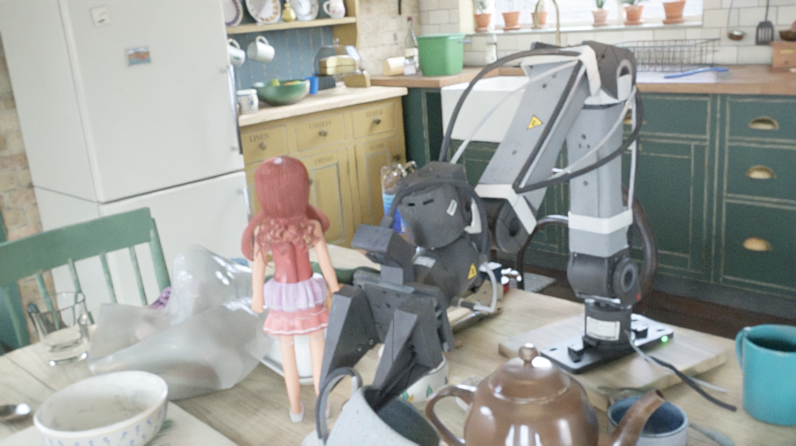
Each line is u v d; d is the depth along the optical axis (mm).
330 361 712
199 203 2914
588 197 979
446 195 737
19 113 2973
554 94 864
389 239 682
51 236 1537
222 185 2976
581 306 1264
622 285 997
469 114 3651
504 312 1264
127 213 1641
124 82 2637
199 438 947
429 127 3951
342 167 3662
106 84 2592
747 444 854
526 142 854
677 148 3029
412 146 4042
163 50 2723
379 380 676
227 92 2934
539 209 3580
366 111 3724
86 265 2887
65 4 2465
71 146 2707
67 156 2754
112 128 2629
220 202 2980
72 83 2576
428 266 752
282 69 3861
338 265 1563
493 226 820
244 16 3661
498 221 810
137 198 2733
